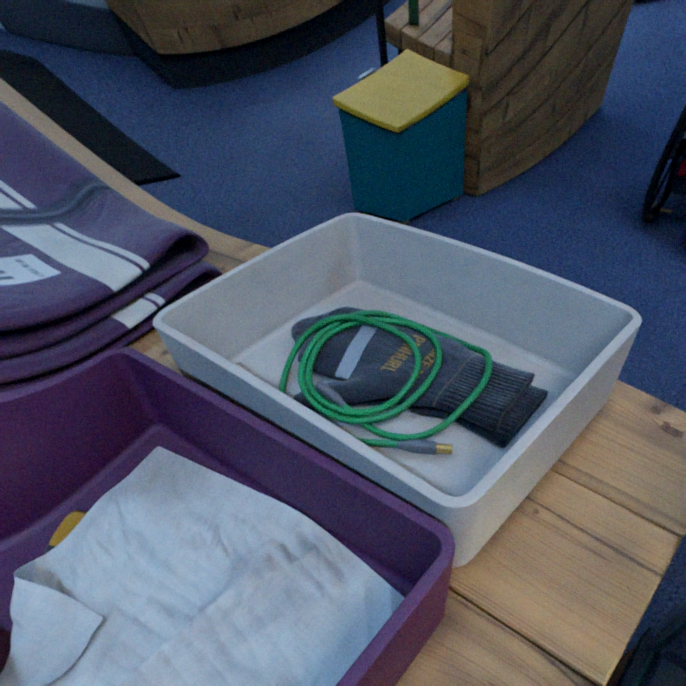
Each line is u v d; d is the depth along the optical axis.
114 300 0.493
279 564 0.338
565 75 2.678
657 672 0.618
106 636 0.297
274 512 0.363
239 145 2.936
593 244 2.202
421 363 0.422
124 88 3.012
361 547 0.338
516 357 0.464
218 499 0.372
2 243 0.518
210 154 2.838
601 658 0.311
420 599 0.232
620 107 3.153
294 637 0.311
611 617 0.326
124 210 0.561
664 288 1.985
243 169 2.779
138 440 0.408
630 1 2.974
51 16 3.025
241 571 0.326
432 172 2.196
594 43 2.818
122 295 0.498
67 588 0.319
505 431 0.396
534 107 2.541
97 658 0.289
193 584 0.332
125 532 0.346
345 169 2.808
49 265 0.499
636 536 0.361
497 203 2.475
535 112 2.567
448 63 2.219
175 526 0.356
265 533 0.354
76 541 0.343
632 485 0.388
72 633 0.297
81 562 0.330
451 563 0.249
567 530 0.365
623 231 2.307
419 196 2.226
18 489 0.341
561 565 0.348
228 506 0.368
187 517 0.362
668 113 3.013
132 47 3.191
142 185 2.558
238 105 3.190
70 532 0.351
